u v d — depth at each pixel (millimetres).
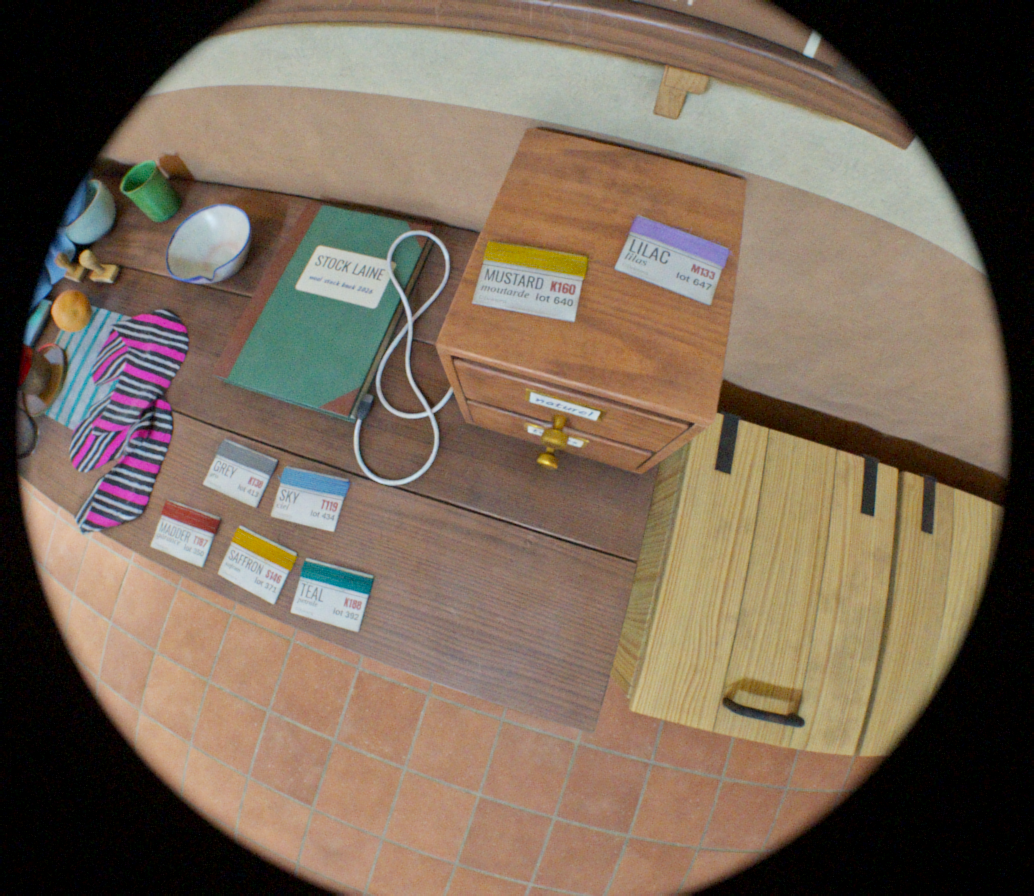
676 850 1028
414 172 576
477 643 484
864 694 589
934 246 408
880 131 177
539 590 500
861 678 597
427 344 594
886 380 664
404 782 1100
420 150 536
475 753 1123
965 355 533
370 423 562
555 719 459
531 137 422
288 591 502
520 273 370
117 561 1276
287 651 1205
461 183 573
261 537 517
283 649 1205
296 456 550
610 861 1026
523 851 1041
